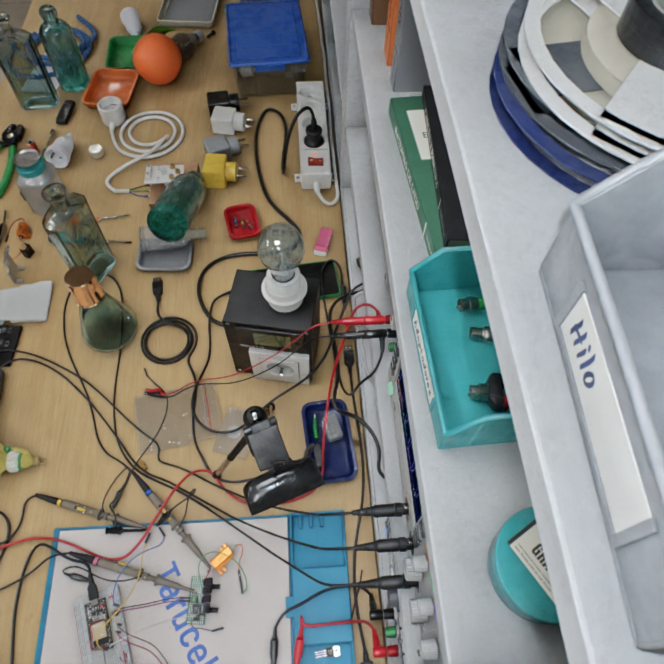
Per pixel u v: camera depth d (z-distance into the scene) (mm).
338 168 1072
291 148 1114
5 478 772
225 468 764
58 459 788
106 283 940
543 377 228
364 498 775
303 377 836
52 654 661
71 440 803
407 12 582
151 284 942
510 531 388
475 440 437
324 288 937
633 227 227
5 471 777
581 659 183
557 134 282
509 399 239
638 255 244
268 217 1023
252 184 1062
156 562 718
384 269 776
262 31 1166
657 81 271
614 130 253
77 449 796
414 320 491
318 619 689
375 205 835
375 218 822
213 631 678
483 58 333
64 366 861
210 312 905
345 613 693
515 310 244
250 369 854
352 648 676
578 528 198
